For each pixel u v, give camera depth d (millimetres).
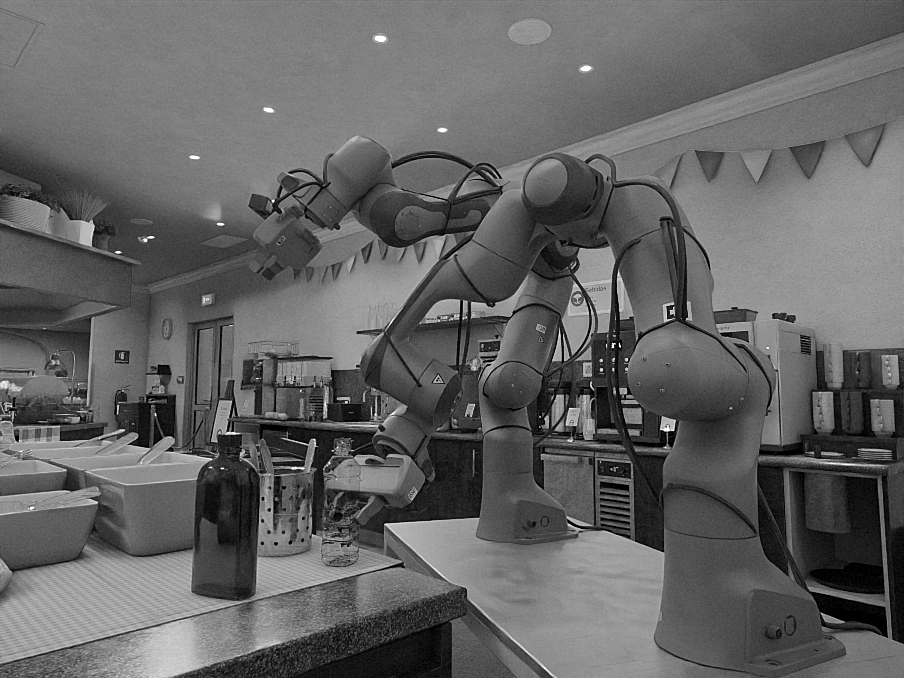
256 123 4054
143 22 2966
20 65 3372
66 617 759
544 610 902
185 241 7241
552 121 3998
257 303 7676
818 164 3331
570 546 1280
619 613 893
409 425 1087
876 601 2519
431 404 1043
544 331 1374
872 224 3140
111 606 797
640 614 890
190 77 3473
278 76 3452
